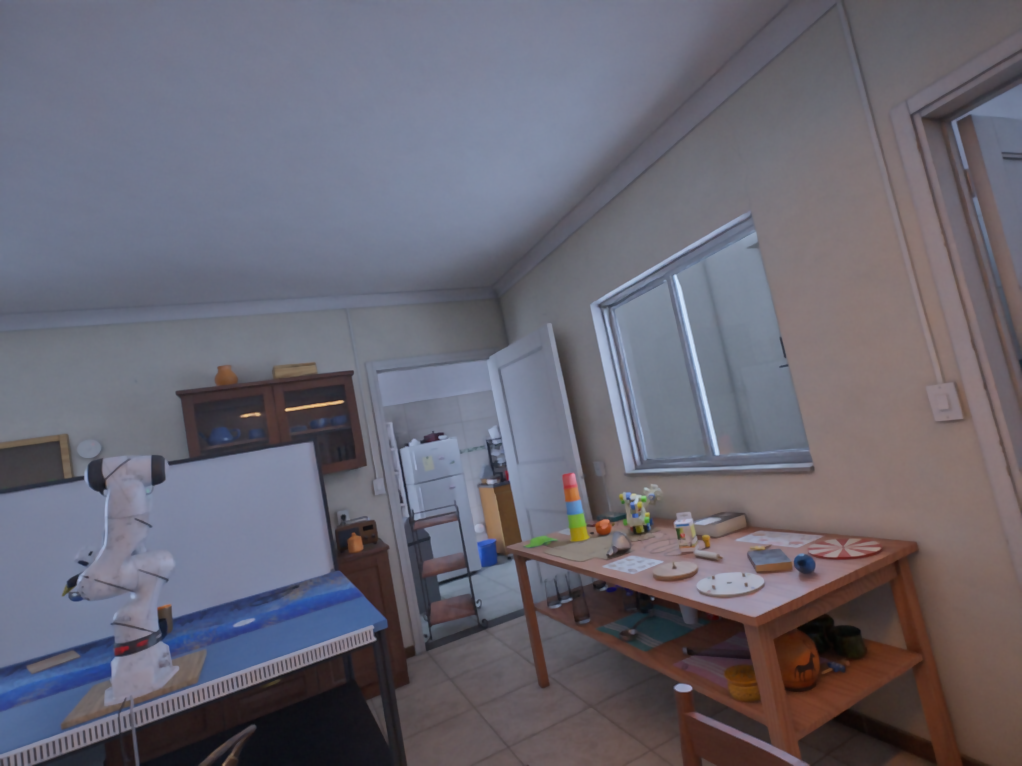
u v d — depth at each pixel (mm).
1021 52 1321
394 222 2752
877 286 1695
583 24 1656
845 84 1697
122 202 2110
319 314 3702
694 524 2321
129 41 1404
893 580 1703
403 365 3879
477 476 6391
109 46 1408
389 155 2146
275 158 2019
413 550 4548
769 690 1391
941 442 1597
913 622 1668
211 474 2717
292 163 2071
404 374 6226
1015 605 1495
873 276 1702
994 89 1449
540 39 1682
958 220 1521
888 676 1580
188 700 1514
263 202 2311
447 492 5534
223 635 2032
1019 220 1573
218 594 2646
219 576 2660
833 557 1676
